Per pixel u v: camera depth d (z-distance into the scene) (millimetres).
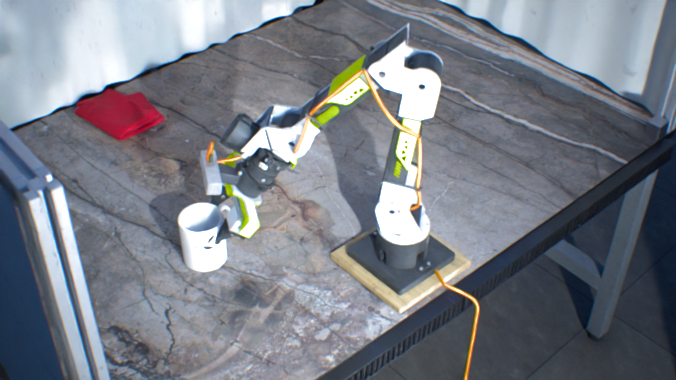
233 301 1580
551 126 2002
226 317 1551
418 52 1405
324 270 1643
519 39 3698
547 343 2444
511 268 1693
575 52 2159
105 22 2004
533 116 2031
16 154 942
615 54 2077
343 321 1549
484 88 2115
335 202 1790
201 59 2192
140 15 2058
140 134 1953
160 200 1785
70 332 1016
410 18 2365
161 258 1659
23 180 908
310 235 1715
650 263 2690
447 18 2370
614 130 1996
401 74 1366
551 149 1937
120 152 1902
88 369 1082
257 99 2062
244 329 1530
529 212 1776
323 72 2154
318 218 1752
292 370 1464
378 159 1898
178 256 1664
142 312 1555
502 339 2454
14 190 909
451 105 2057
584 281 2629
